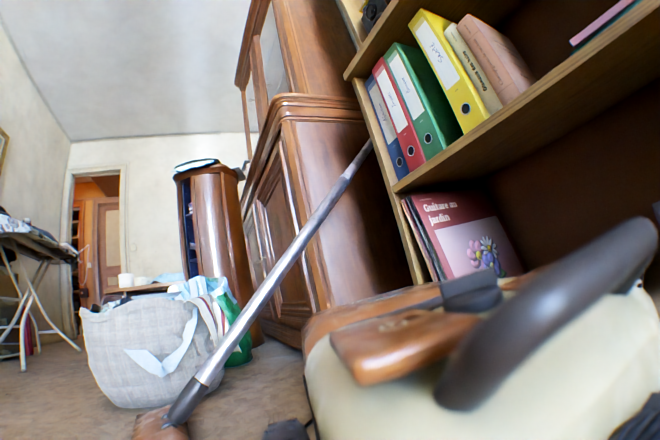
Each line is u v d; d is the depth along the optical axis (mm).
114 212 3976
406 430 80
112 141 3344
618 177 417
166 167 3593
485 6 552
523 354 59
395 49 616
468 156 517
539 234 607
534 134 477
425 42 529
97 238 3649
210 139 4030
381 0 710
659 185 334
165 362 520
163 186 3488
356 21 888
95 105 2674
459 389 72
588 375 75
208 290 1159
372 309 281
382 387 108
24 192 1880
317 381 161
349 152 982
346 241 849
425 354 96
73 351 1431
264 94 1604
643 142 358
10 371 673
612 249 69
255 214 1487
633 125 373
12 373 648
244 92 2268
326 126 984
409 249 612
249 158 2112
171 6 1967
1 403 339
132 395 480
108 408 471
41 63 1790
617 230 78
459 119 484
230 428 402
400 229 635
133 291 1474
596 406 66
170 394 527
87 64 2114
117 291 1366
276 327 1276
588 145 474
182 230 1326
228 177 1481
